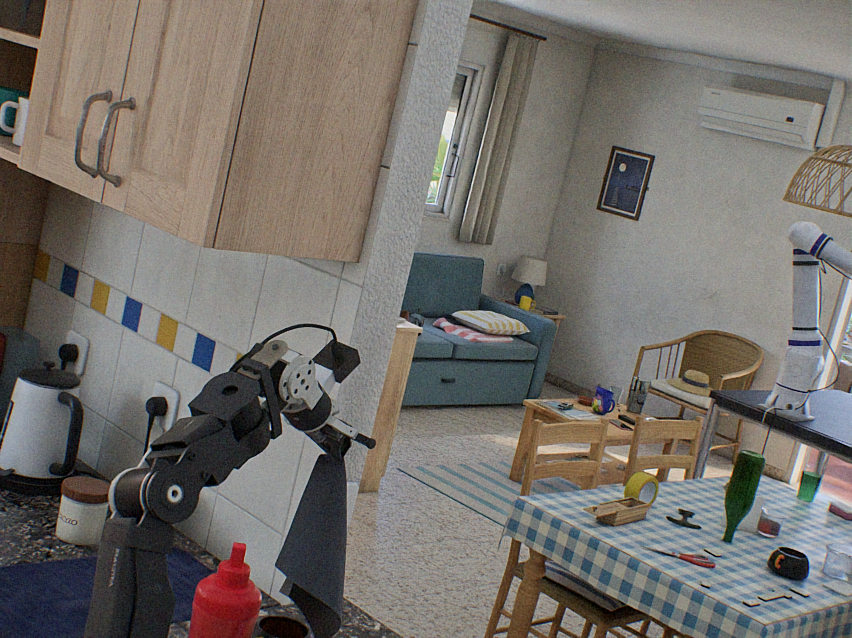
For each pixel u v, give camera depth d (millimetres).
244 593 1666
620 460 6909
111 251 2652
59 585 2089
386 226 2110
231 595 1657
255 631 1937
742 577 3479
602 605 3823
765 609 3267
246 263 2332
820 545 3973
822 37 5864
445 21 2070
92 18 2136
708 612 3264
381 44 2017
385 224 2108
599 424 4221
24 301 2876
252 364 1391
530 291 8965
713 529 3870
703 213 8437
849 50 6130
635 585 3419
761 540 3874
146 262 2560
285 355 1410
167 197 1960
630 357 8800
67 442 2415
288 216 1986
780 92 8076
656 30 7466
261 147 1911
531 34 8442
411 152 2102
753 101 7986
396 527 5476
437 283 8217
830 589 3555
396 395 5796
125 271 2612
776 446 8002
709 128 8407
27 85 2693
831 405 6332
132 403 2576
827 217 7821
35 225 2841
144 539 1251
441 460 6650
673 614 3327
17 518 2319
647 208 8748
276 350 1414
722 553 3652
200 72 1920
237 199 1908
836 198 7785
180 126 1945
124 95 2056
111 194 2072
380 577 4879
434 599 4790
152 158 2001
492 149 8473
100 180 2097
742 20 5944
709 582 3347
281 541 2234
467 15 2101
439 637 4463
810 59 7016
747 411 5786
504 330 8065
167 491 1270
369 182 2084
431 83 2088
